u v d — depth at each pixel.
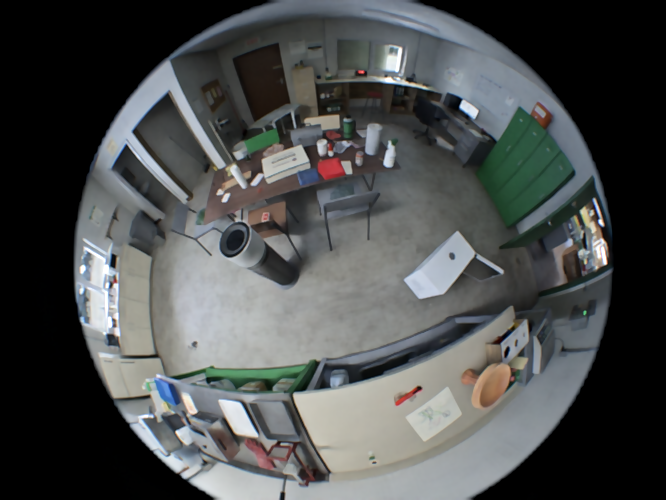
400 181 2.132
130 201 1.126
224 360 1.437
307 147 1.362
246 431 0.528
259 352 1.495
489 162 1.807
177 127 1.317
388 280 1.724
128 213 1.216
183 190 1.905
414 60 1.549
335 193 1.467
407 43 1.064
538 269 1.704
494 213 2.019
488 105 1.268
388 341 1.537
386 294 1.681
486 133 1.665
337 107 2.626
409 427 0.561
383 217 1.948
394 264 1.775
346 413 0.613
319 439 0.549
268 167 1.191
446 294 1.662
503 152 1.411
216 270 1.770
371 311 1.632
